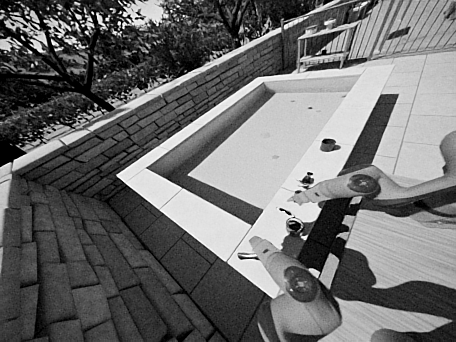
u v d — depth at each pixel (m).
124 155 1.955
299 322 0.298
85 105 5.698
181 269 1.178
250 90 2.268
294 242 0.702
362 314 0.518
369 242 0.651
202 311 0.975
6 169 1.397
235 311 0.927
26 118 4.655
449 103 1.665
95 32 3.075
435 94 1.824
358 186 0.398
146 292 0.892
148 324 0.696
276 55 3.550
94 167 1.763
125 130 1.863
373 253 0.622
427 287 0.523
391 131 1.600
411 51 2.814
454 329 0.453
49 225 0.971
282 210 0.801
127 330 0.621
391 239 0.639
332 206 1.217
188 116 2.441
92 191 1.855
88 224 1.234
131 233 1.498
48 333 0.496
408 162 1.310
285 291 0.307
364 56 3.231
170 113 2.194
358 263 0.613
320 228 1.127
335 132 1.150
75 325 0.542
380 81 1.495
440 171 1.190
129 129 1.876
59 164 1.535
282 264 0.351
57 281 0.654
